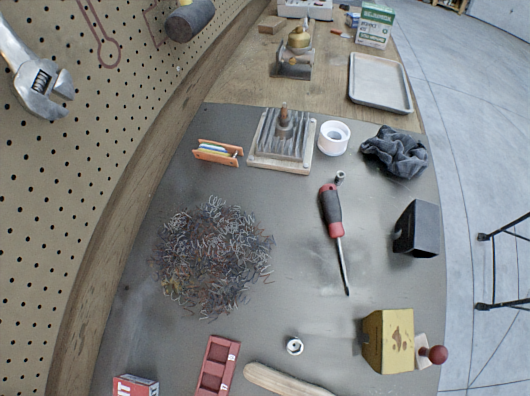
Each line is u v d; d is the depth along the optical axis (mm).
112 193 340
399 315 261
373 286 355
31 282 184
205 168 488
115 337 332
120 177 354
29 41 133
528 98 1981
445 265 356
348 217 417
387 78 612
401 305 334
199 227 408
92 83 232
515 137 1625
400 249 348
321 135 464
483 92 1968
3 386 121
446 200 1366
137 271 390
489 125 1703
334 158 481
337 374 294
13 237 162
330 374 295
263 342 327
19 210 168
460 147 1578
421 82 2005
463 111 1793
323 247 394
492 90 2003
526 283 1004
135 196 402
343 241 396
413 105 557
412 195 429
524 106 1884
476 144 1590
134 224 411
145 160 414
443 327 305
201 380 287
